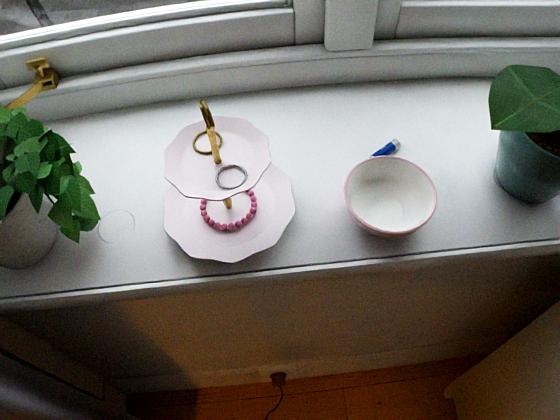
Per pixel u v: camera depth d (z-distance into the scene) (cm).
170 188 60.2
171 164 50.6
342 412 129.9
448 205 60.6
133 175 64.6
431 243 58.3
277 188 60.3
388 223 58.9
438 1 62.0
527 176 54.2
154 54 65.1
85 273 58.2
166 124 68.5
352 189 58.9
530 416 79.3
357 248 58.3
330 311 91.4
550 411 72.3
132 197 62.9
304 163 64.3
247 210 59.4
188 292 58.5
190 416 130.7
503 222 59.3
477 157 64.0
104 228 61.0
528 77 44.4
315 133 66.6
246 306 84.5
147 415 131.0
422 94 69.6
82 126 69.3
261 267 57.7
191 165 51.2
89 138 68.1
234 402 132.1
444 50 66.1
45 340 91.2
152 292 57.4
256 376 126.9
